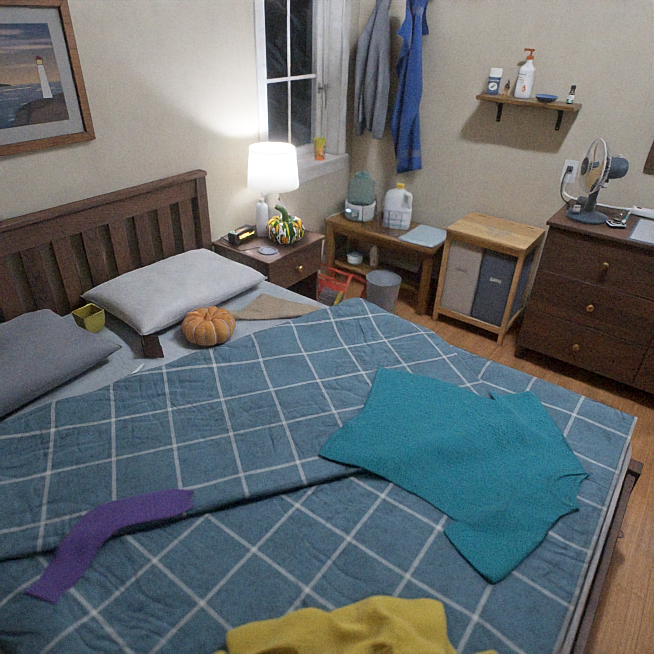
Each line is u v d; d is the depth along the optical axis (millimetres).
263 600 1088
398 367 1768
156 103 2163
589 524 1278
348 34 2993
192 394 1606
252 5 2388
